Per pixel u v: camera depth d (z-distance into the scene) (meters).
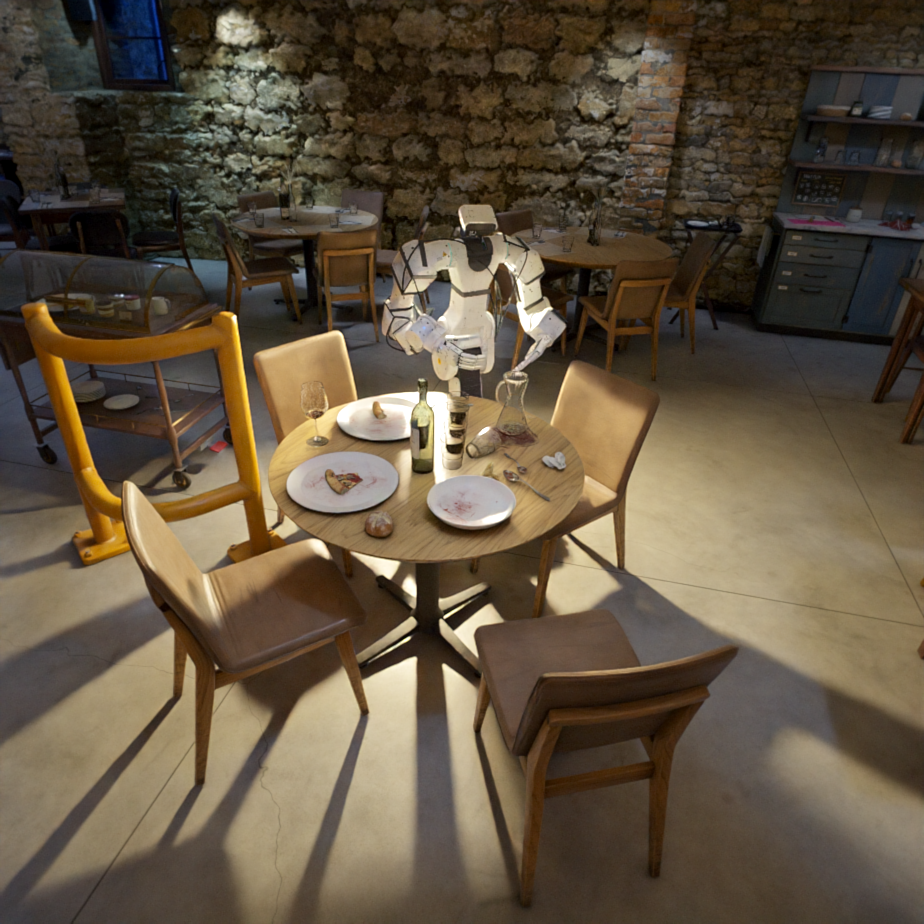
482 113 5.601
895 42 4.683
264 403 4.064
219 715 2.113
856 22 4.695
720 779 1.966
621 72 5.206
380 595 2.618
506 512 1.809
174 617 1.596
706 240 4.716
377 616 2.517
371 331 5.218
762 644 2.444
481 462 2.079
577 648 1.803
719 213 5.522
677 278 5.004
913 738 2.103
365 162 6.077
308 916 1.615
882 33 4.669
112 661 2.288
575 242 4.821
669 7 4.828
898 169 4.803
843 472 3.540
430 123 5.742
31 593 2.566
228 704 2.150
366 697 2.191
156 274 2.808
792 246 5.036
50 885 1.654
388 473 1.985
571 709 1.319
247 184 6.491
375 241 4.647
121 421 3.187
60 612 2.483
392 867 1.723
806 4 4.698
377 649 2.310
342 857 1.741
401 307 2.543
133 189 6.693
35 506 3.066
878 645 2.452
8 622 2.430
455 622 2.502
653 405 2.339
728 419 4.052
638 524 3.079
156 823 1.803
